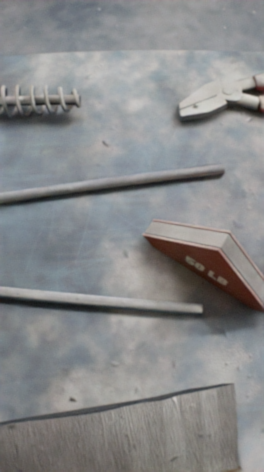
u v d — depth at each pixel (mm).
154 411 313
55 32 786
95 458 306
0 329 378
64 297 378
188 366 369
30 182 422
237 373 367
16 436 306
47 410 357
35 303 386
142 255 400
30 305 385
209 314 383
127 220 410
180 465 309
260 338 377
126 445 308
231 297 388
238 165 429
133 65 467
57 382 364
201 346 375
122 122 444
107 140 437
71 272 395
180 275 394
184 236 356
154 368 369
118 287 391
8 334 377
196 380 366
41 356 371
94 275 394
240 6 812
